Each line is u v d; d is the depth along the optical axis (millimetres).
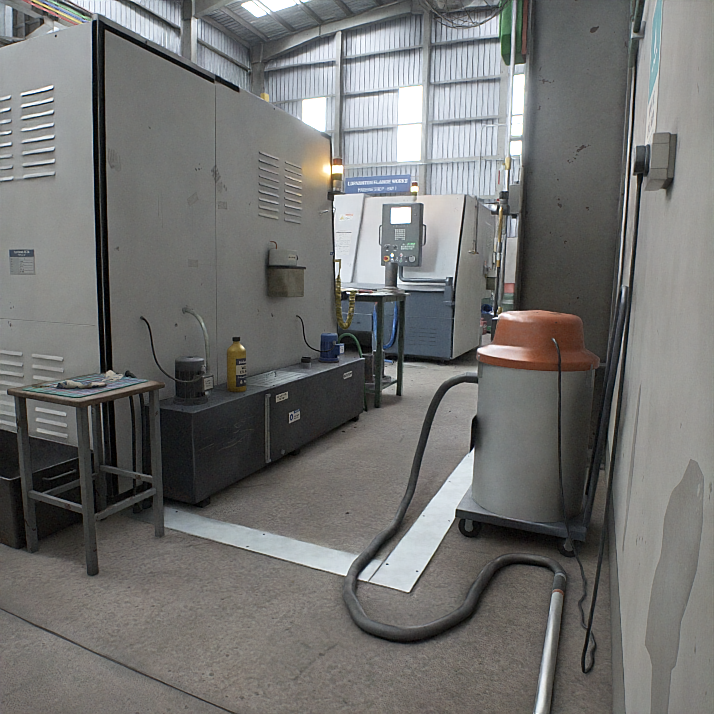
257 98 2643
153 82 2025
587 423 1827
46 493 1751
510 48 2627
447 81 18592
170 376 2063
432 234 5717
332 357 3256
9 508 1706
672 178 964
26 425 1664
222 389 2422
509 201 2772
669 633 625
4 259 2109
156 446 1809
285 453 2647
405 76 19380
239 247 2616
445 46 18673
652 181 986
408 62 19270
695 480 579
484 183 18764
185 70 2173
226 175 2478
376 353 3782
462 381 2032
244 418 2305
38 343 2081
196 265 2345
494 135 18398
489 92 18286
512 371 1779
